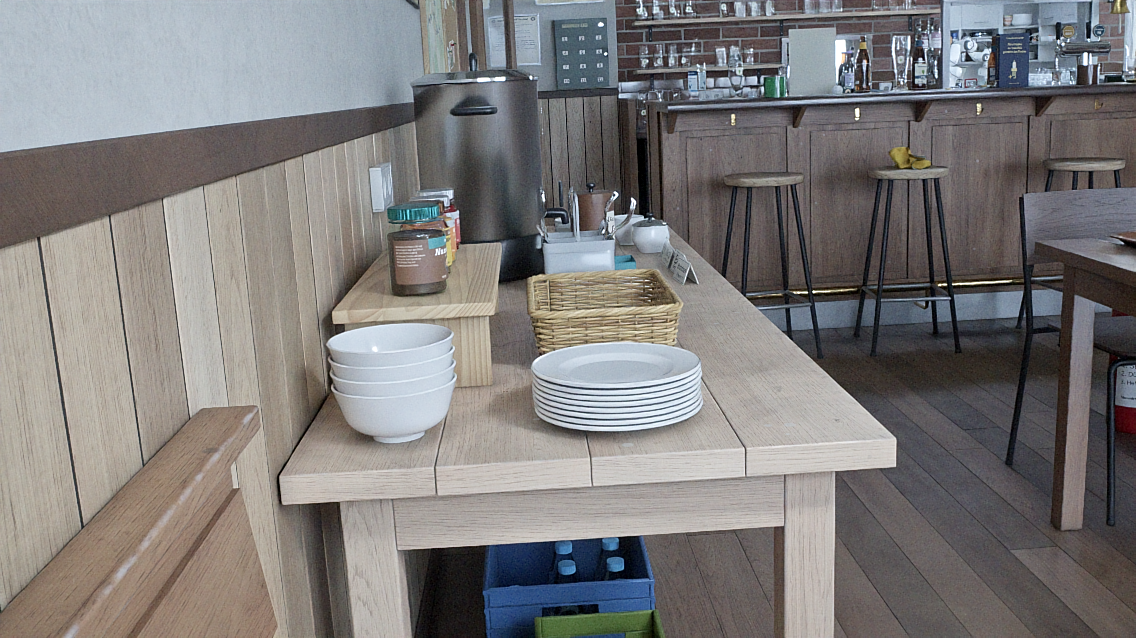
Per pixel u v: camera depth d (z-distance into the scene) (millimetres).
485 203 2183
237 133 1048
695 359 1281
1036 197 3084
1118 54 7109
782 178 4465
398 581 1241
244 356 1058
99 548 616
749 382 1409
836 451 1166
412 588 2259
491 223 2193
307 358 1356
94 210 687
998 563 2625
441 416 1235
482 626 2456
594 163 7116
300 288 1338
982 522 2870
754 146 4988
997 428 3614
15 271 590
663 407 1202
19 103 603
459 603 2573
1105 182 5091
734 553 2770
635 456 1157
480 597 2599
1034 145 5034
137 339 771
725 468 1164
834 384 1380
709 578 2637
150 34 830
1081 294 2615
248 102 1125
